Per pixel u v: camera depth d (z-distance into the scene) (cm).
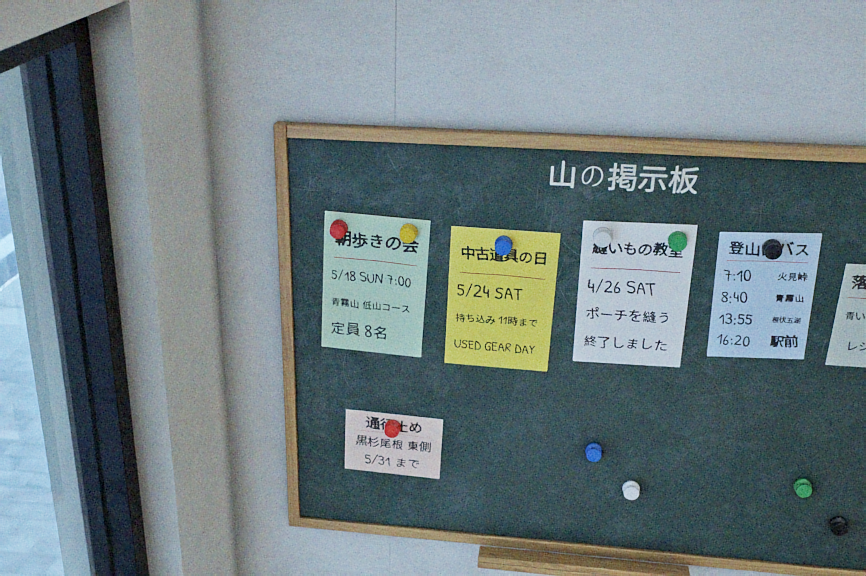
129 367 139.9
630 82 138.4
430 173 146.4
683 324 149.8
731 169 139.7
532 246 148.4
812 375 150.1
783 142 138.5
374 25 140.5
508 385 158.5
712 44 134.8
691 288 147.5
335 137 145.8
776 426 154.3
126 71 122.7
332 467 169.7
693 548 165.4
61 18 103.0
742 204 141.4
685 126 139.6
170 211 137.3
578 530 167.4
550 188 144.6
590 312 151.2
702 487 160.6
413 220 149.6
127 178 128.4
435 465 166.3
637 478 161.7
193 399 152.5
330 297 156.8
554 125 142.3
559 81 139.8
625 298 149.5
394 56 141.8
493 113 142.9
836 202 139.3
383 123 145.9
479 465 165.2
